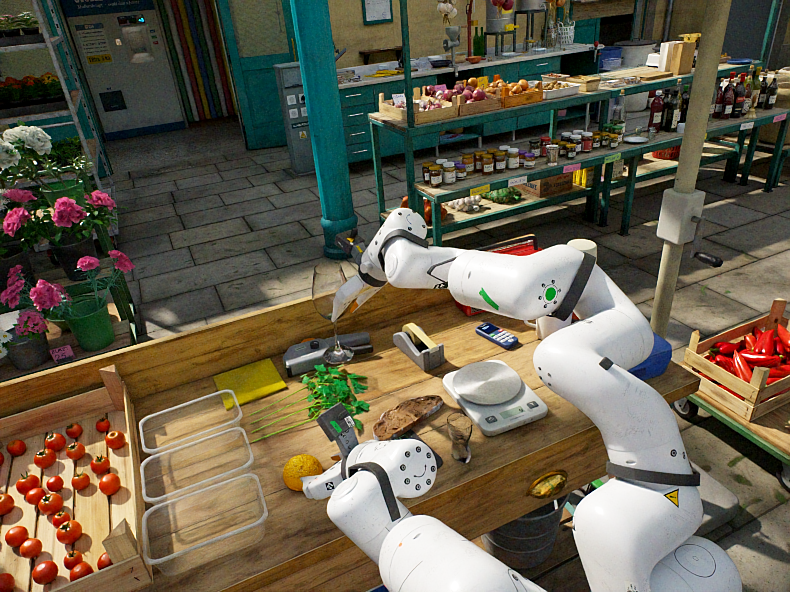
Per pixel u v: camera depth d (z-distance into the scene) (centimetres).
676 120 378.4
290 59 655.8
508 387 116.6
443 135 622.5
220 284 372.5
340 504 66.8
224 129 823.2
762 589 165.3
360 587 101.3
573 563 156.4
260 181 574.8
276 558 89.2
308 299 136.7
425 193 318.6
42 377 117.3
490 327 140.2
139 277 392.5
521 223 422.6
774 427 193.7
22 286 232.5
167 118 834.2
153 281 384.9
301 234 438.7
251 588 87.7
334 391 123.9
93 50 760.8
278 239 433.5
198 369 131.9
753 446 213.4
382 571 54.6
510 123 618.3
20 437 118.0
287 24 638.0
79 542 94.4
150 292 370.4
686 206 140.6
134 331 310.2
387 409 118.4
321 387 123.1
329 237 387.6
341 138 358.9
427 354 126.3
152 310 348.1
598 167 392.9
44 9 551.3
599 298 74.3
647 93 703.1
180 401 126.5
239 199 528.3
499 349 134.2
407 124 326.9
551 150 333.4
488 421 109.2
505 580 44.7
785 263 336.0
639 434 62.2
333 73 339.6
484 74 579.5
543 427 110.0
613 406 62.1
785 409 200.9
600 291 74.1
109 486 101.3
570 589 149.9
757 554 175.0
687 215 142.0
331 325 142.6
